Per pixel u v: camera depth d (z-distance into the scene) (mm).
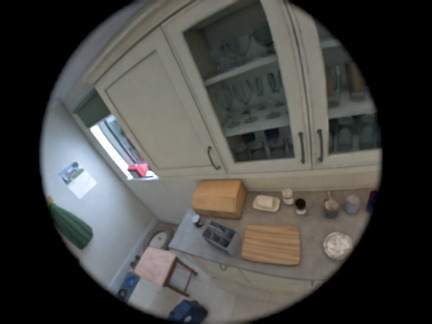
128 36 513
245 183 1263
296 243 798
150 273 1341
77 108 1444
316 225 841
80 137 1771
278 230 907
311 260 703
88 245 1664
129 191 2300
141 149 964
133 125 860
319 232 801
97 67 651
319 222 847
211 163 743
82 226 1577
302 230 856
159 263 1407
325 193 980
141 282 1810
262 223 1007
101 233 1844
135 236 2272
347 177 881
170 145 848
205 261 1198
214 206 1144
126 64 615
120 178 2199
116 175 2151
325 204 843
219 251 961
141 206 2448
